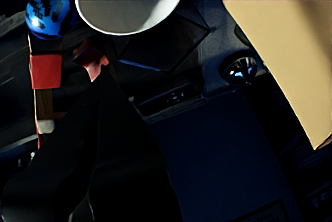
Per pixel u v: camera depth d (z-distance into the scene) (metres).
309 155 2.054
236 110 2.380
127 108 0.089
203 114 2.414
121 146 0.077
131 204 0.057
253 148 2.198
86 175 0.080
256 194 2.021
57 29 0.235
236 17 0.250
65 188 0.065
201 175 2.169
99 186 0.060
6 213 0.060
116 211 0.057
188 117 2.424
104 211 0.057
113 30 0.201
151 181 0.059
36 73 0.291
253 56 0.523
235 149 2.221
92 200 0.058
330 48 0.128
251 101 2.300
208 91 0.618
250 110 2.358
